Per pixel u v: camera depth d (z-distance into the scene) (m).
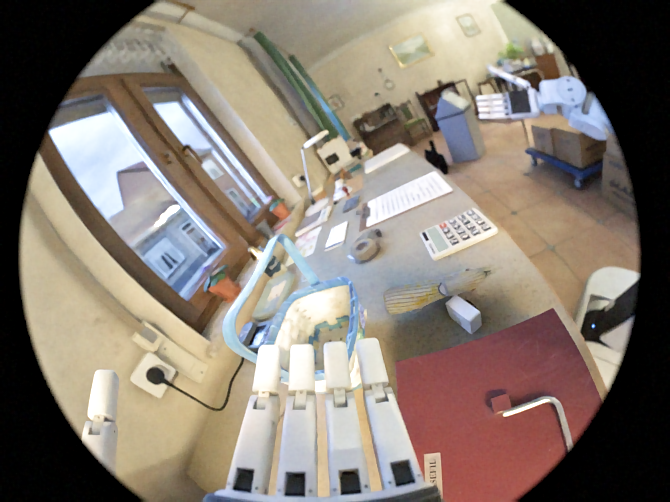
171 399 0.360
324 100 2.719
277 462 0.239
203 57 0.905
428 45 2.816
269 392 0.094
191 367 0.438
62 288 0.233
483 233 0.347
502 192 1.398
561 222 0.861
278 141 1.402
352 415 0.078
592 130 0.201
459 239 0.377
